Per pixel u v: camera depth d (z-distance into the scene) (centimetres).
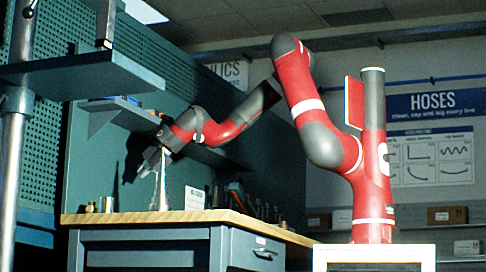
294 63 271.2
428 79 668.4
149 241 262.8
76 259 265.6
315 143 257.5
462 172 645.8
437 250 637.9
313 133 258.6
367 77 274.8
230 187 334.3
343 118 698.2
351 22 707.9
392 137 676.2
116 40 316.1
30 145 263.4
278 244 286.7
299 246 305.9
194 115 286.1
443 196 648.0
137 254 263.4
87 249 271.4
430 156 659.5
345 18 700.7
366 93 273.7
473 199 637.6
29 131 263.4
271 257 280.0
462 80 664.2
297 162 490.6
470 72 663.1
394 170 668.8
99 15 232.3
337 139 258.9
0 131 235.8
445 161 653.5
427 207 633.1
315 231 662.8
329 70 713.9
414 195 657.8
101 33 230.4
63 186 271.1
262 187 438.6
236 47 756.1
